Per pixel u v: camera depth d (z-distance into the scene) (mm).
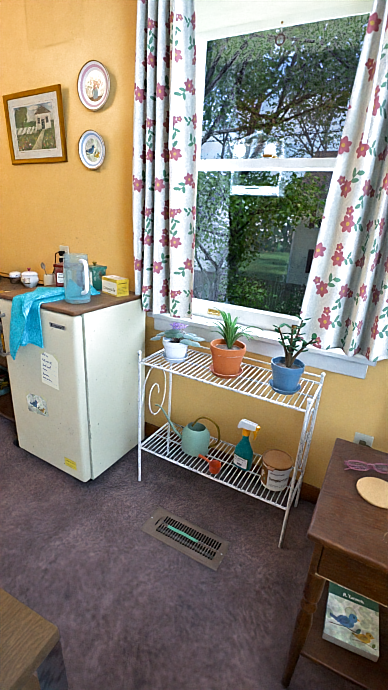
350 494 805
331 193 1138
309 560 1289
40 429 1593
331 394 1401
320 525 716
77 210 1793
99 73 1499
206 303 1636
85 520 1403
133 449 1859
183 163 1351
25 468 1664
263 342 1469
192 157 1346
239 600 1134
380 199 1043
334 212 1156
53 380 1439
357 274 1190
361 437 1382
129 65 1438
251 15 1173
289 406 1152
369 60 1003
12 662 578
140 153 1416
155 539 1341
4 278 2103
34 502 1471
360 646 839
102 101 1531
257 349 1491
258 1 1150
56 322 1330
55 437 1549
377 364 1284
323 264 1213
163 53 1255
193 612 1089
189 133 1328
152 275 1576
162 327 1708
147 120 1335
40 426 1586
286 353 1238
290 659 865
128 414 1719
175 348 1398
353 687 914
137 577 1189
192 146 1335
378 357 1181
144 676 918
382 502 775
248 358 1456
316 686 914
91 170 1681
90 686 887
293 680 926
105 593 1129
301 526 1439
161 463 1766
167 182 1430
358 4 1021
